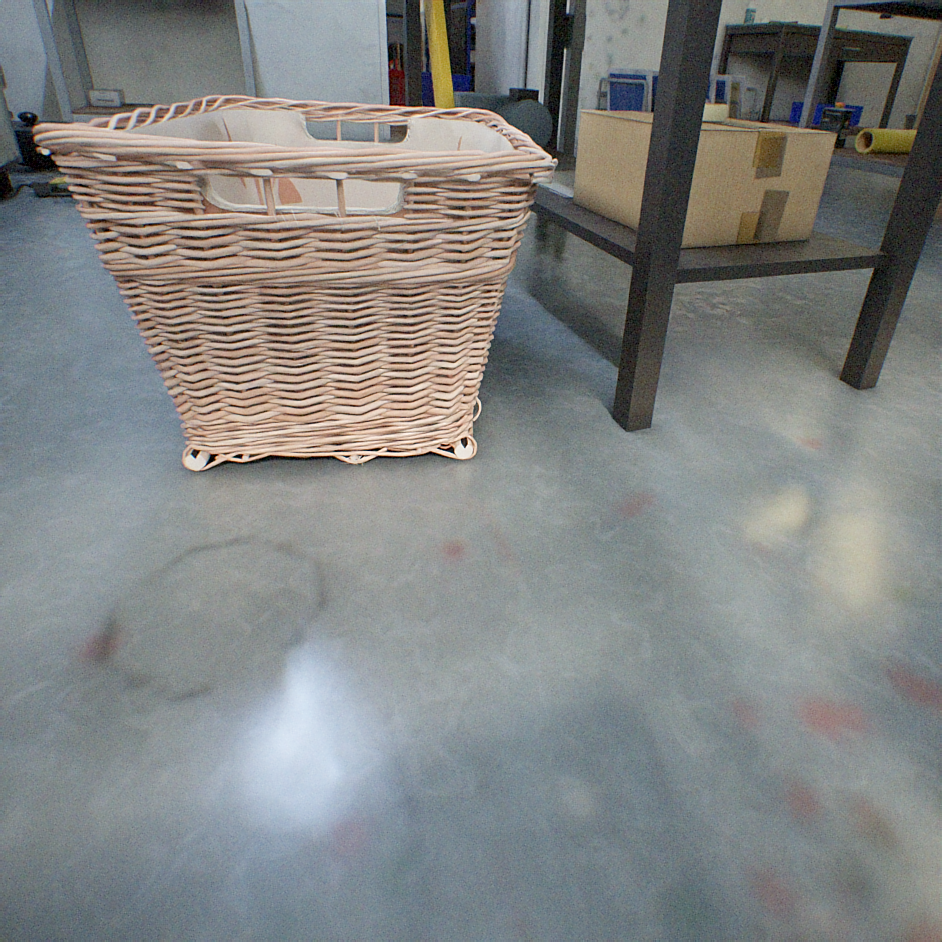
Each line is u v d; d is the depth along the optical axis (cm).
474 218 61.1
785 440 85.0
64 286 121.8
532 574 59.6
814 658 52.8
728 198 87.6
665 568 61.4
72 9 294.2
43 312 109.7
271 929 34.3
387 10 803.8
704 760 44.3
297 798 40.4
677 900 36.6
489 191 58.4
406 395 70.5
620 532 65.9
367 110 105.0
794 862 38.8
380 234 58.5
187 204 53.9
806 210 94.9
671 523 67.7
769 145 86.5
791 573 61.8
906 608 58.5
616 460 78.1
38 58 304.0
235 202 95.2
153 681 47.3
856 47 416.6
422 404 71.5
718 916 36.1
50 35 254.3
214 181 88.5
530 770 42.9
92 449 73.7
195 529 62.5
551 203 112.7
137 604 53.7
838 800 42.3
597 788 42.1
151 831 38.3
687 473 76.5
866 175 360.9
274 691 47.1
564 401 91.3
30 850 37.0
